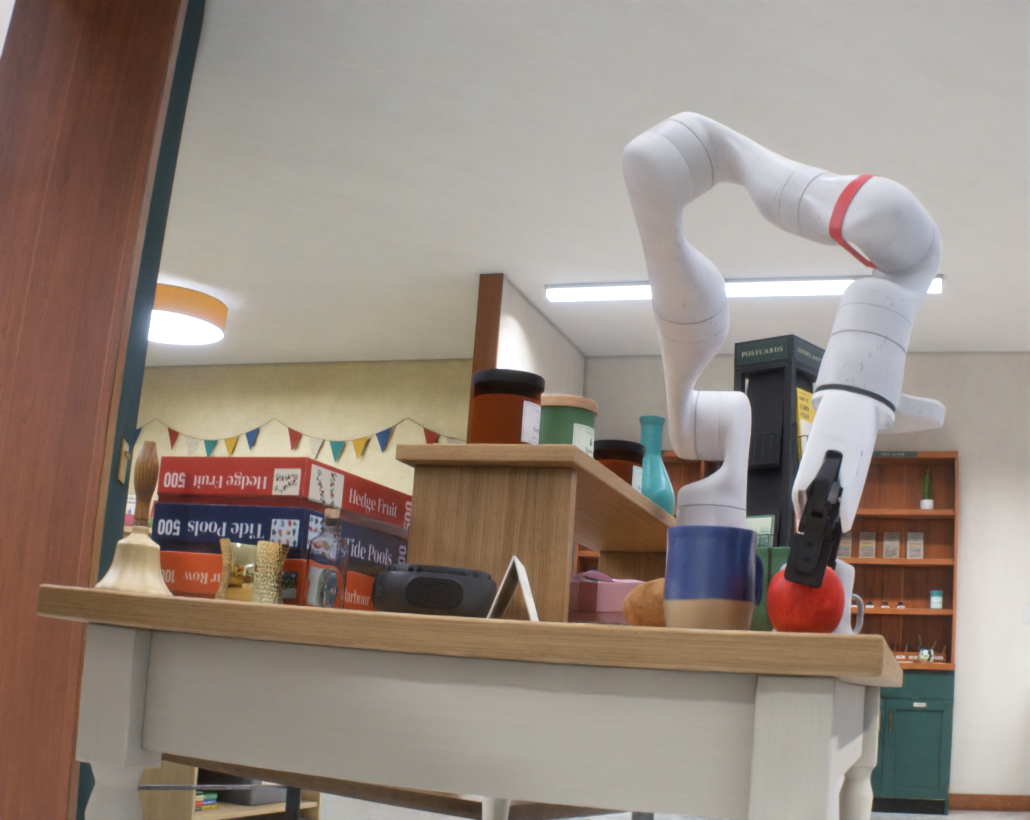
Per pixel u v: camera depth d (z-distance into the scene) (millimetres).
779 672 899
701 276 1376
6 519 2994
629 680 997
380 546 1357
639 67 4261
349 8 3985
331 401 8792
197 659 1136
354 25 4098
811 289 6280
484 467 1286
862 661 879
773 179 1158
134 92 3263
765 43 4005
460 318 7551
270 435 8900
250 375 9076
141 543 1176
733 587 1022
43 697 2911
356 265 6679
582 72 4334
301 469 1213
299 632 1037
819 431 985
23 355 3085
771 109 4484
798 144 4758
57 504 3015
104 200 3191
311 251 6494
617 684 1000
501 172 5293
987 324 6796
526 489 1265
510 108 4668
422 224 5991
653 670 993
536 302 7117
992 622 6966
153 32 3306
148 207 3286
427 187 5518
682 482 7781
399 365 8673
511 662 1034
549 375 7461
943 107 4304
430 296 7149
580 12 3919
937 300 6469
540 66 4313
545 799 997
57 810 2856
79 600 1122
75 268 3145
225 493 1242
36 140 3209
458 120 4806
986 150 4609
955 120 4393
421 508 1299
